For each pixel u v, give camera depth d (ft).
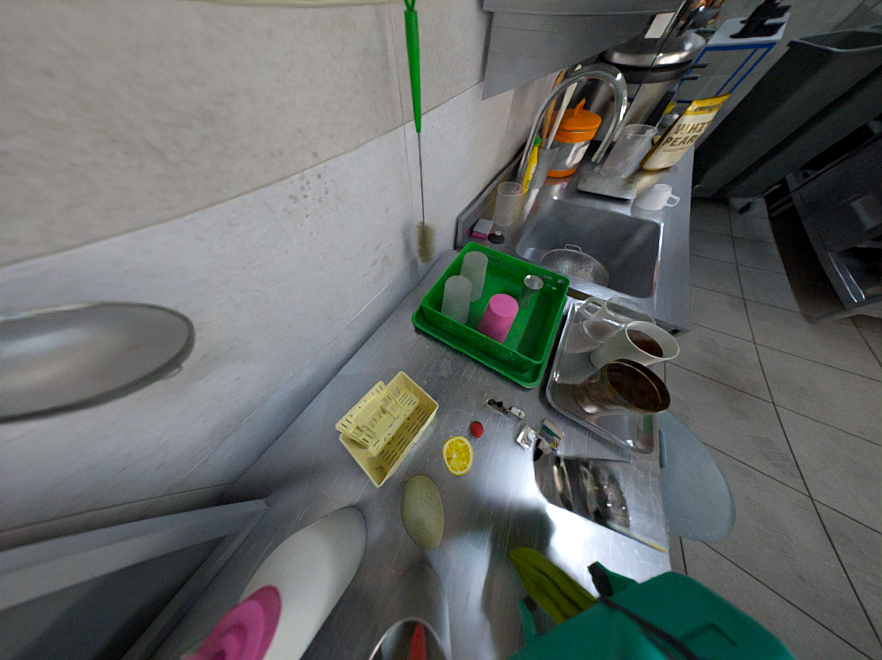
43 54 0.517
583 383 1.455
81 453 0.793
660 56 3.300
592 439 1.415
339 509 1.147
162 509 1.093
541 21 1.411
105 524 0.952
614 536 1.198
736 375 4.597
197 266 0.765
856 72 5.704
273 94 0.755
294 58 0.771
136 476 0.940
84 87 0.548
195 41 0.623
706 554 3.244
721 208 7.852
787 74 6.199
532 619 0.775
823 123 6.249
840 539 3.483
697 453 2.267
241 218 0.799
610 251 3.422
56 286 0.612
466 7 1.332
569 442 1.397
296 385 1.386
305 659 1.002
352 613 1.045
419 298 1.998
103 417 0.783
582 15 1.238
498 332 1.549
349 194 1.109
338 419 1.420
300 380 1.395
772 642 0.632
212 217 0.744
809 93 5.913
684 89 12.902
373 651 0.739
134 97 0.586
